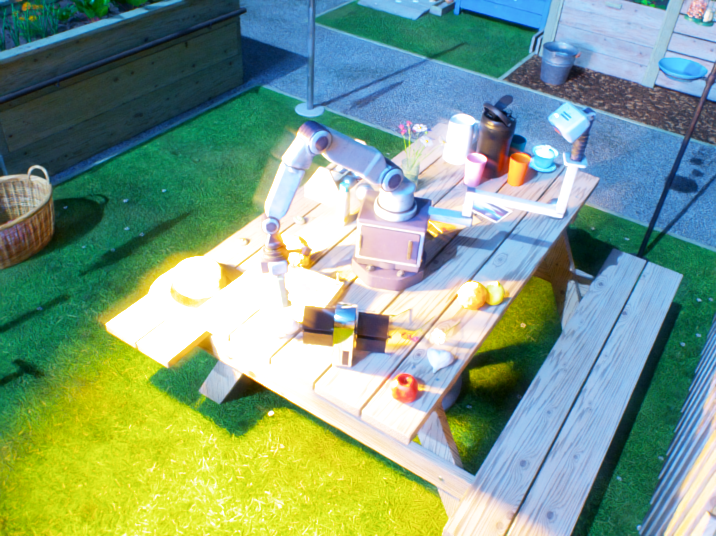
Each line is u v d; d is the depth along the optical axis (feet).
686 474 5.978
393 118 14.754
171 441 7.926
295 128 14.066
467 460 8.005
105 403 8.285
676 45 16.272
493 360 9.300
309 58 13.985
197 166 12.653
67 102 11.750
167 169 12.501
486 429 8.378
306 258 6.755
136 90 12.954
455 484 6.356
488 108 7.989
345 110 14.893
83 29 11.498
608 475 7.978
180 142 13.296
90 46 11.708
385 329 5.686
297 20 19.010
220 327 6.139
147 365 8.802
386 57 17.380
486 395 8.804
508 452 6.404
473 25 19.648
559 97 16.172
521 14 19.250
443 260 7.132
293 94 15.333
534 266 7.161
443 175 8.473
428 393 5.705
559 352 7.486
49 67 11.195
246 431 8.108
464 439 8.237
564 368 7.302
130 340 7.209
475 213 7.877
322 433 8.162
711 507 4.450
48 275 10.019
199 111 14.343
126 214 11.330
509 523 5.836
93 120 12.369
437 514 7.432
